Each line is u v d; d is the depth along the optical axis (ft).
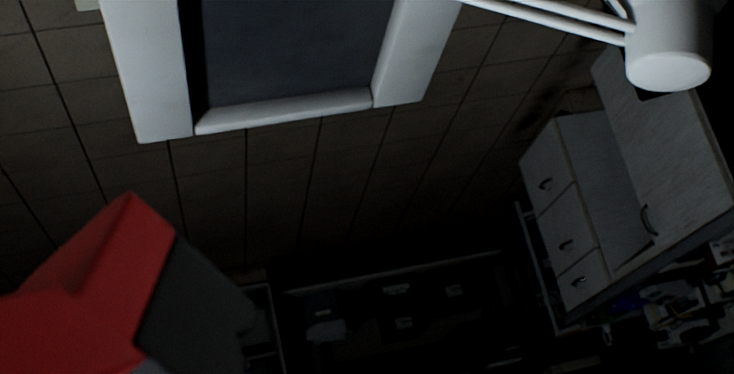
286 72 3.153
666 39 1.674
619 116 9.721
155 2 2.421
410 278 16.536
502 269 18.959
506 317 18.533
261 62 3.041
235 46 2.897
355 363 17.711
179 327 0.197
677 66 1.683
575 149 11.353
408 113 11.170
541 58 10.539
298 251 15.992
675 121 8.642
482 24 9.363
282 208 13.511
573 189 11.188
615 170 11.308
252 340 17.527
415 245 17.590
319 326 15.944
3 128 9.042
